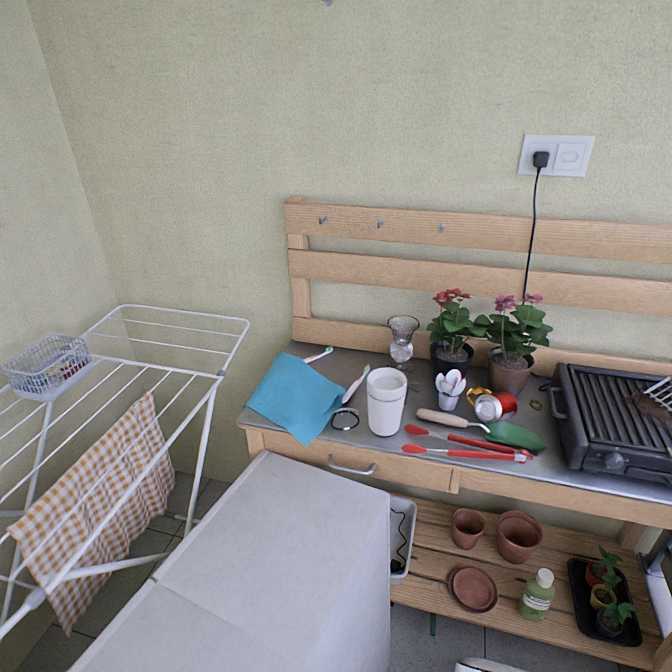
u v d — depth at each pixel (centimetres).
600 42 89.4
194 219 135.4
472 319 127.9
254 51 107.0
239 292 145.0
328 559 87.3
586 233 101.6
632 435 91.9
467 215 106.5
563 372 110.1
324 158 115.6
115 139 128.6
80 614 100.2
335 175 117.1
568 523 158.8
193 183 129.2
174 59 112.9
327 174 117.6
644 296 105.3
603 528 155.6
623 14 86.3
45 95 123.8
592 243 102.4
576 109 96.1
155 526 182.2
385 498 99.0
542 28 90.6
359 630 99.1
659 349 118.1
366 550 92.4
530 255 106.8
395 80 102.3
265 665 72.1
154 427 118.5
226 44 107.8
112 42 114.8
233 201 128.8
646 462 87.8
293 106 111.1
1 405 123.3
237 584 84.2
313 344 138.7
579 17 88.3
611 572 128.2
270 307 144.8
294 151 116.8
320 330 135.4
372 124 108.4
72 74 122.0
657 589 146.3
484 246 109.2
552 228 103.0
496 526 146.1
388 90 103.7
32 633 143.9
